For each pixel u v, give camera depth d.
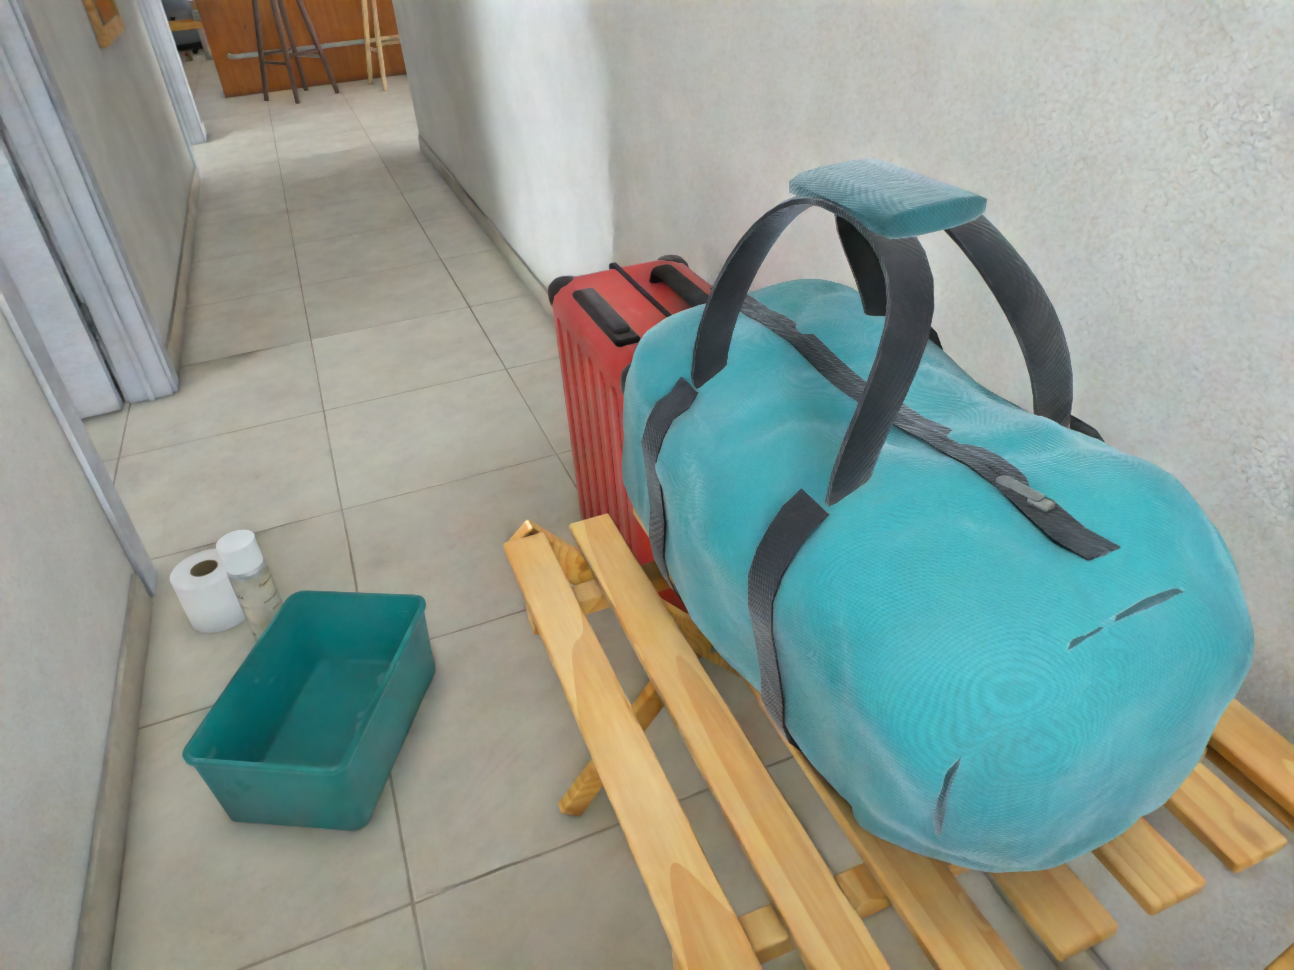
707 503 0.555
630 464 0.720
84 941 0.987
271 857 1.138
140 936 1.061
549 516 1.713
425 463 1.902
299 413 2.125
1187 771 0.470
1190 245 0.601
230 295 2.803
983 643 0.411
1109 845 0.551
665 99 1.367
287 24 5.490
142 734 1.323
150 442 2.055
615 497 1.227
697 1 1.183
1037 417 0.515
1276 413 0.575
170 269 2.696
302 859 1.133
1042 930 0.513
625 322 1.126
